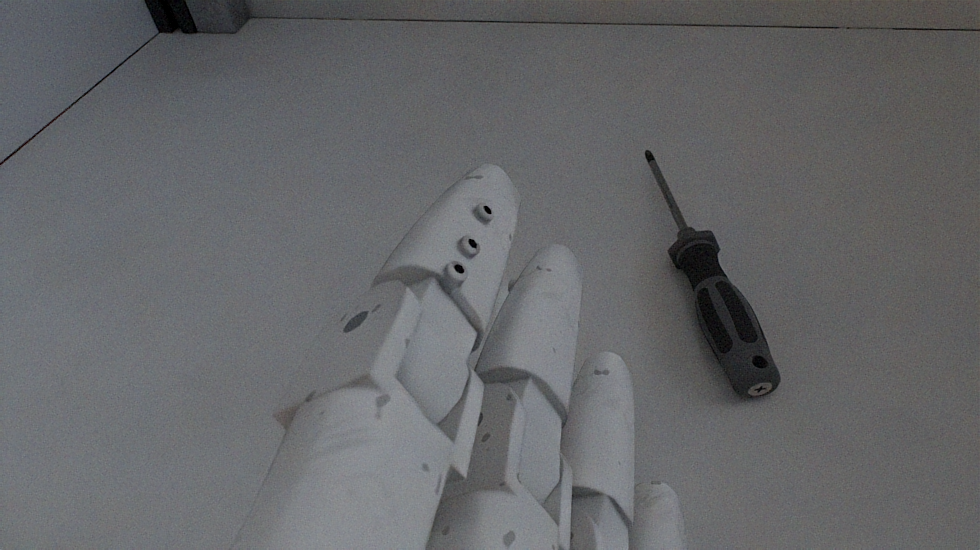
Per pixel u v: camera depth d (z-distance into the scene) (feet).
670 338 0.916
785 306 0.952
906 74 1.457
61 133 1.415
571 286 0.297
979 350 0.878
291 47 1.701
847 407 0.820
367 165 1.273
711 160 1.238
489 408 0.219
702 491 0.745
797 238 1.062
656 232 1.088
